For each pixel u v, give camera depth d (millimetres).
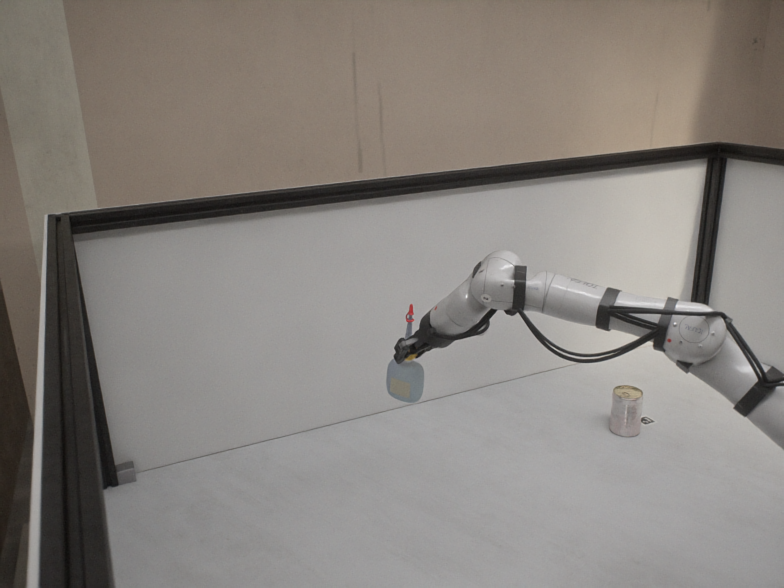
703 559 1346
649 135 2132
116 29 1531
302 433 1841
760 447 1709
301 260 1708
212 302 1646
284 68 1684
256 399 1767
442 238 1856
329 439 1808
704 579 1296
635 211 2109
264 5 1626
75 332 810
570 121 2016
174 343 1636
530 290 1130
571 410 1912
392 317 1863
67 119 1548
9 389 8919
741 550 1367
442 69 1829
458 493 1571
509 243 1951
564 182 1968
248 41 1636
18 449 8888
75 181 1592
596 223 2060
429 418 1895
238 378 1729
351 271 1773
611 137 2084
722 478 1593
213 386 1708
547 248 2011
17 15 1458
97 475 530
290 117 1724
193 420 1712
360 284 1794
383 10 1728
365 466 1685
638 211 2114
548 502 1530
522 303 1135
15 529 7577
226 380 1718
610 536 1418
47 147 1551
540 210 1962
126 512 1544
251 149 1713
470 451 1733
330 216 1706
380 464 1691
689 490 1554
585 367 2163
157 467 1872
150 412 1661
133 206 1497
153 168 1644
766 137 2232
